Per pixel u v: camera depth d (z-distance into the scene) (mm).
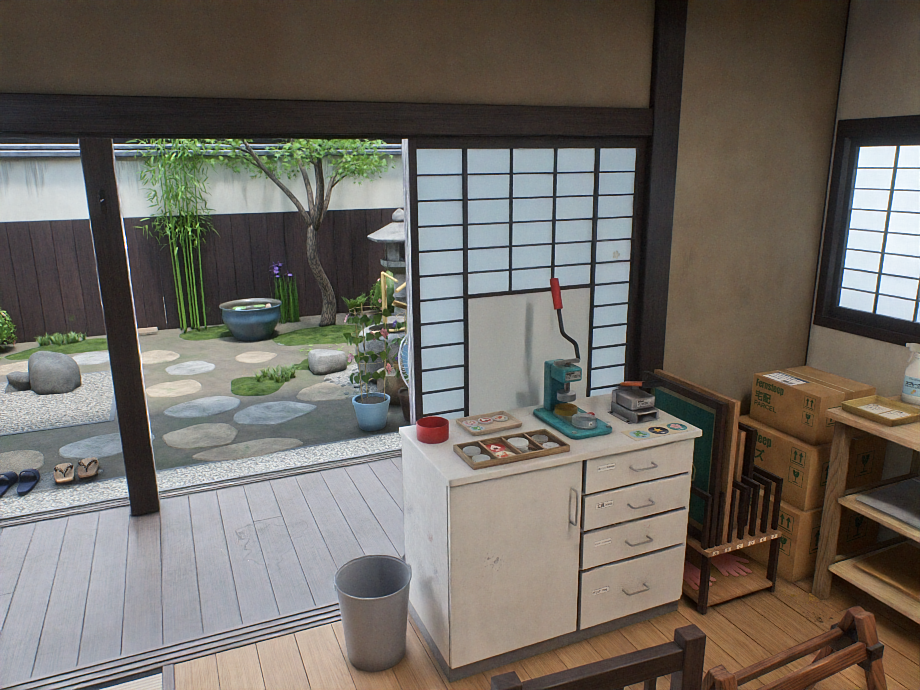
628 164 2677
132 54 1927
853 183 2970
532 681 1037
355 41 2151
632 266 2773
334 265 7688
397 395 4789
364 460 3938
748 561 2831
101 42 1892
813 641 1385
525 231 2568
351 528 3222
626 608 2463
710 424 2500
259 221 7267
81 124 1893
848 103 2911
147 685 2264
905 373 2571
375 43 2176
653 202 2696
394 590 2455
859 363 2994
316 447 4138
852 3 2847
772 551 2681
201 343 6573
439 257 2457
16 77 1835
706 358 2999
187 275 7022
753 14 2686
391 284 7556
